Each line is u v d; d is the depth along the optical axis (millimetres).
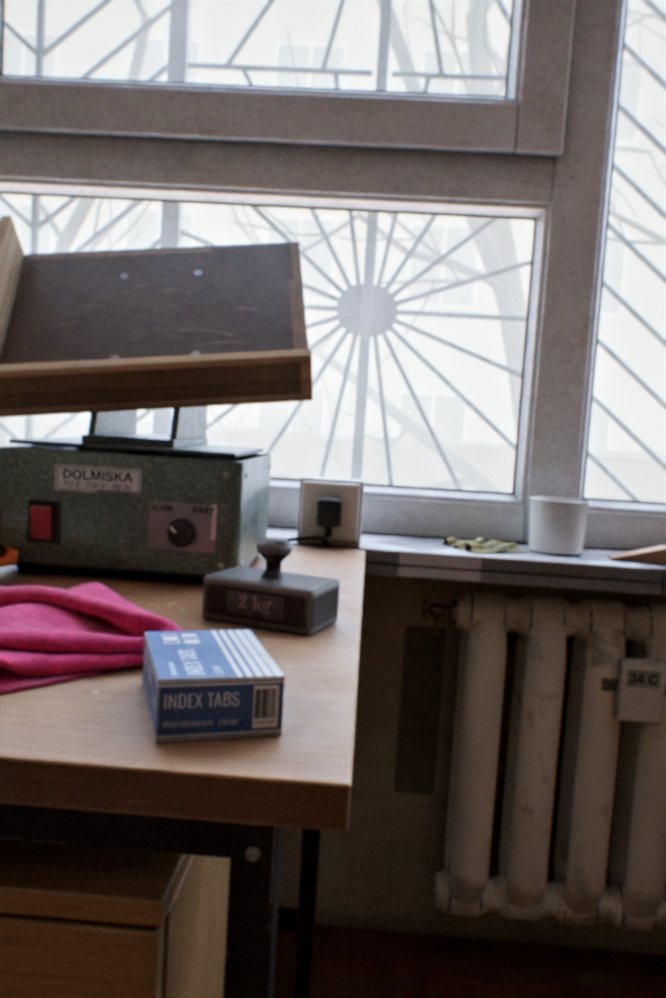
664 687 1234
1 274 932
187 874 519
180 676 440
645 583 1181
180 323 945
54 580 835
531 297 1340
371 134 1290
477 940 1453
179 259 1017
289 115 1294
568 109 1290
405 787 1441
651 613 1280
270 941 442
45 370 822
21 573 860
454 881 1304
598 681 1259
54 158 1338
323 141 1295
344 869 1460
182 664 462
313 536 1157
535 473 1342
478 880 1296
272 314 955
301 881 1151
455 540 1277
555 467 1340
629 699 1238
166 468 836
